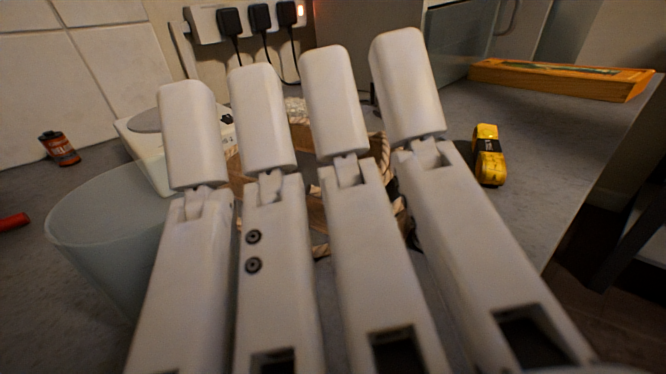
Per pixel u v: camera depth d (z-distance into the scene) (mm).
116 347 173
